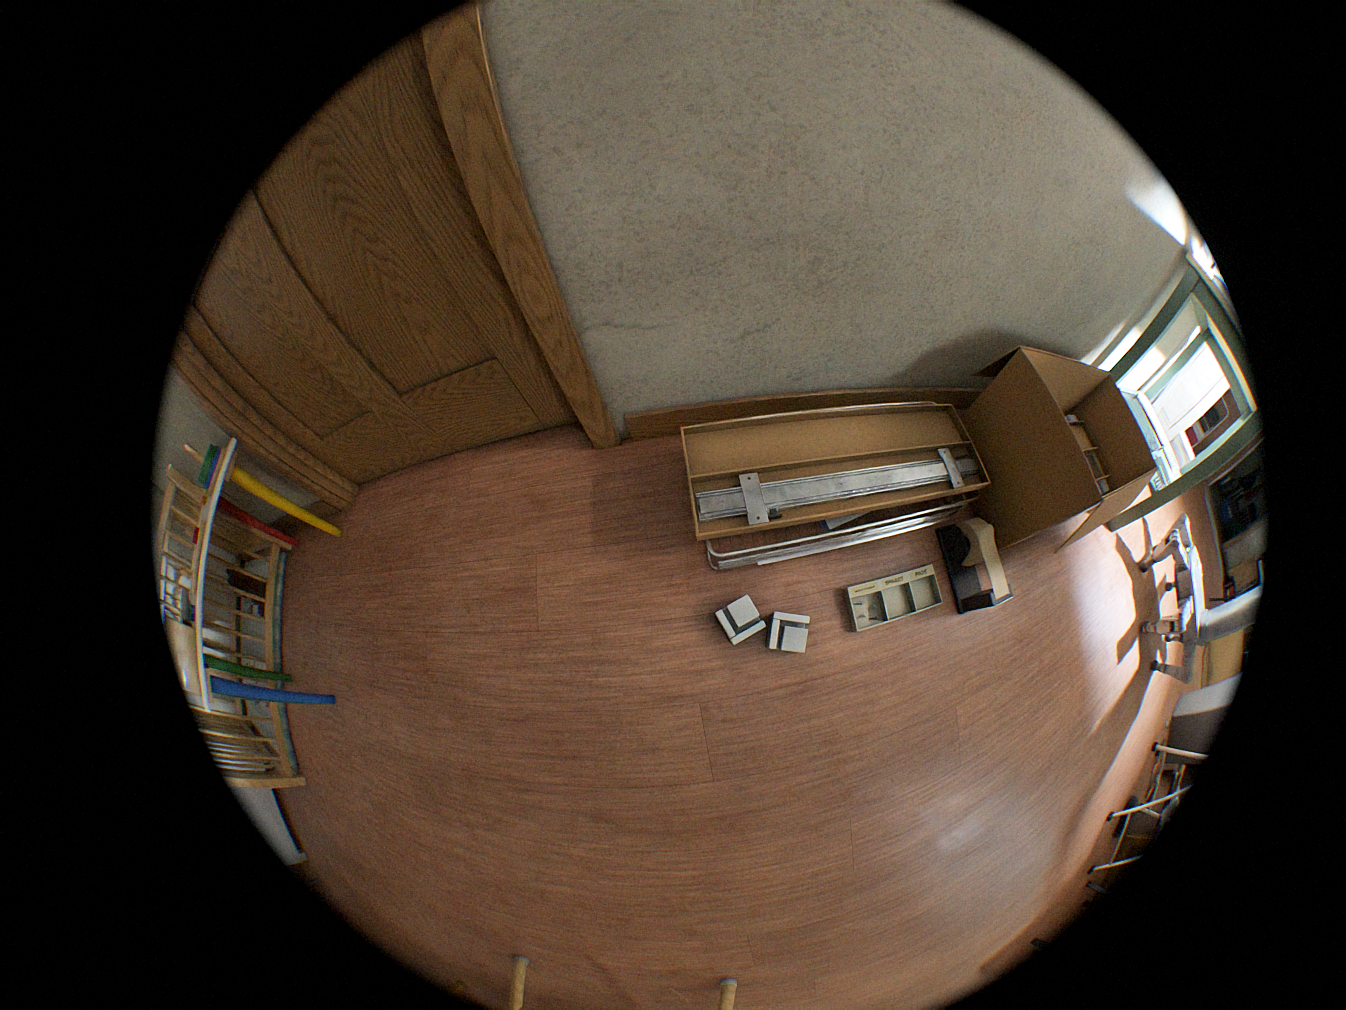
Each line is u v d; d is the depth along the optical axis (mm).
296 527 608
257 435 256
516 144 156
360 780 319
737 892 324
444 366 460
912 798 387
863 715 469
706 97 152
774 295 412
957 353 539
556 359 435
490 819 364
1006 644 492
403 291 296
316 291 188
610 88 127
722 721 477
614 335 438
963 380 627
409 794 348
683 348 487
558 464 668
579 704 485
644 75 120
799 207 284
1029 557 564
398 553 586
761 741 461
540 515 623
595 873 336
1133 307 257
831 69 108
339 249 165
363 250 196
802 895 310
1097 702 372
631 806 410
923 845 330
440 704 459
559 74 96
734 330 467
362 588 544
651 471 657
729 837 384
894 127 163
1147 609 434
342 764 322
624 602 558
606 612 551
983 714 439
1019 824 285
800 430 556
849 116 163
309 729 329
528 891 287
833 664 510
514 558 588
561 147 177
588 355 462
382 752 380
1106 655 422
